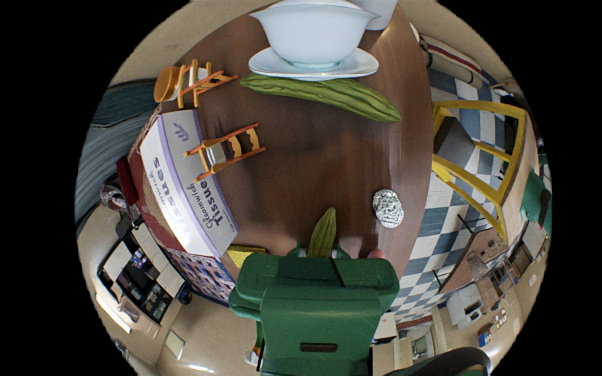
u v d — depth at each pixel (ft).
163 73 0.244
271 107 0.493
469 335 2.960
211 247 0.625
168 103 0.444
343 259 0.623
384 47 0.293
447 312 5.373
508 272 2.586
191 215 0.533
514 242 2.951
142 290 4.510
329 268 0.572
